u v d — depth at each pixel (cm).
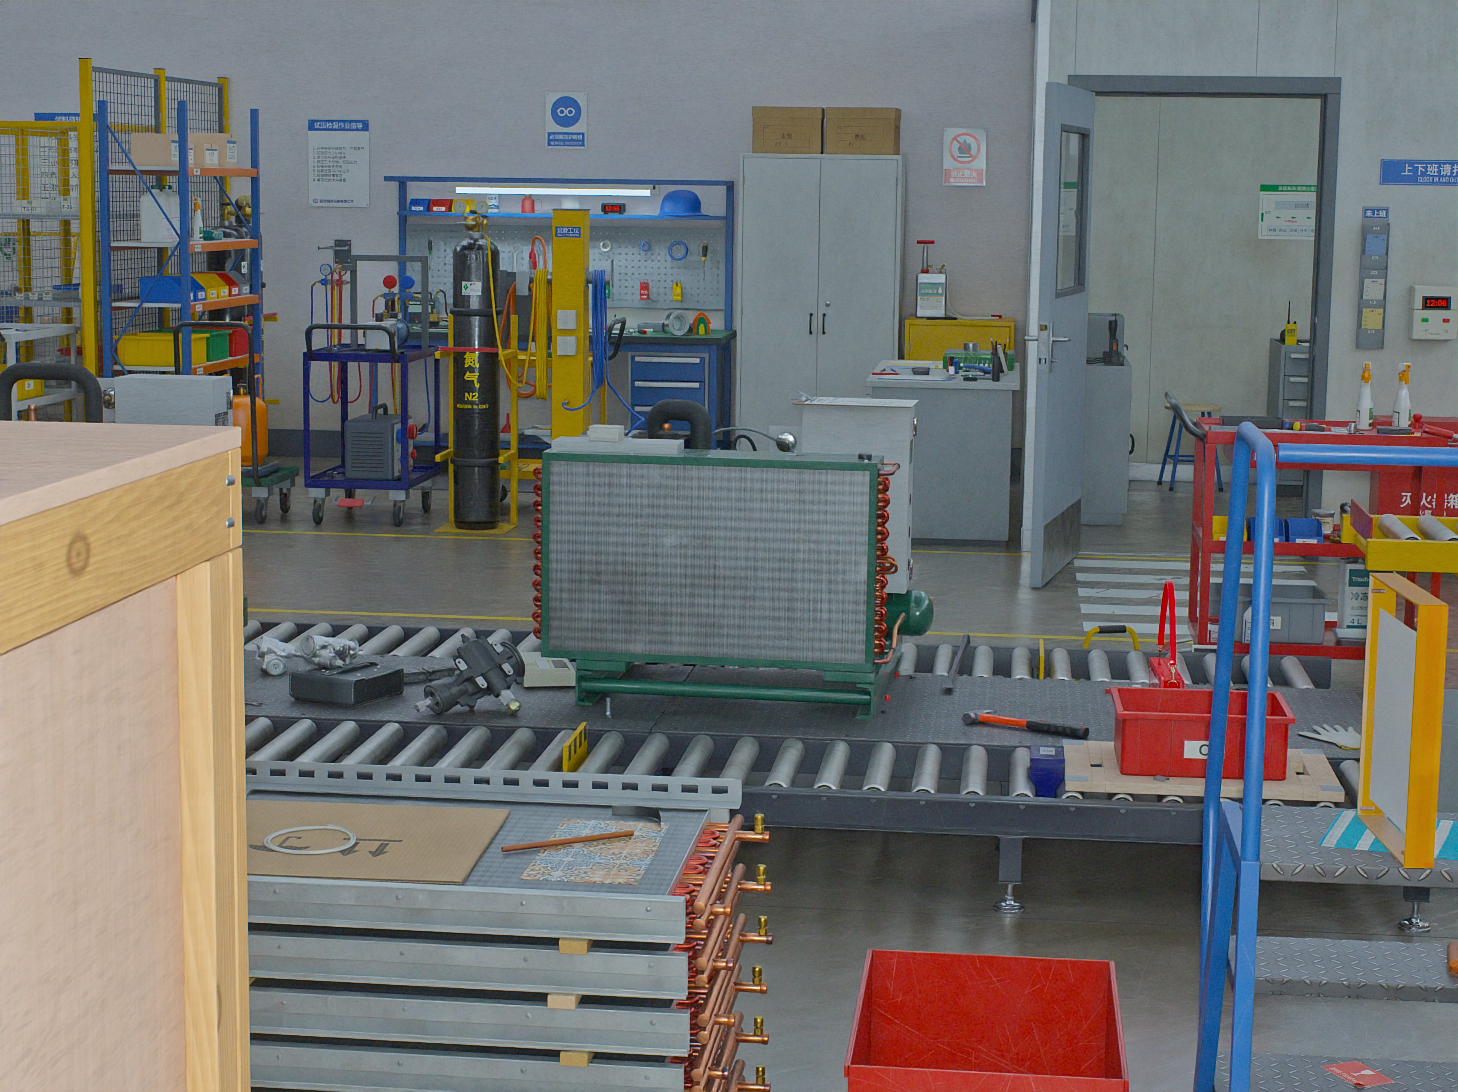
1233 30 1068.8
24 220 1304.8
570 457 633.5
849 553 626.6
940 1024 413.1
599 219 1413.6
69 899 127.9
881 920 547.6
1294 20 1065.2
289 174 1431.0
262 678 670.9
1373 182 1070.9
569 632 640.7
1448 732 608.3
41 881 124.1
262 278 1400.1
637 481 632.3
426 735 603.9
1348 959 361.9
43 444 135.8
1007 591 999.3
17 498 114.2
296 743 602.8
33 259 1321.5
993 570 1054.0
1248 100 1354.3
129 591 129.2
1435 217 1069.9
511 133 1412.5
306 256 1436.7
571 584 638.8
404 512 1213.3
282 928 359.0
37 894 123.6
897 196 1350.0
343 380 1222.0
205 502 141.0
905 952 412.1
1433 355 1078.2
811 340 1366.7
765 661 633.2
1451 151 1065.2
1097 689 671.5
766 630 632.7
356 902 350.8
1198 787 553.0
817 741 607.8
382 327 1135.4
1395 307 1077.3
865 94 1386.1
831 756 587.4
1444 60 1060.2
